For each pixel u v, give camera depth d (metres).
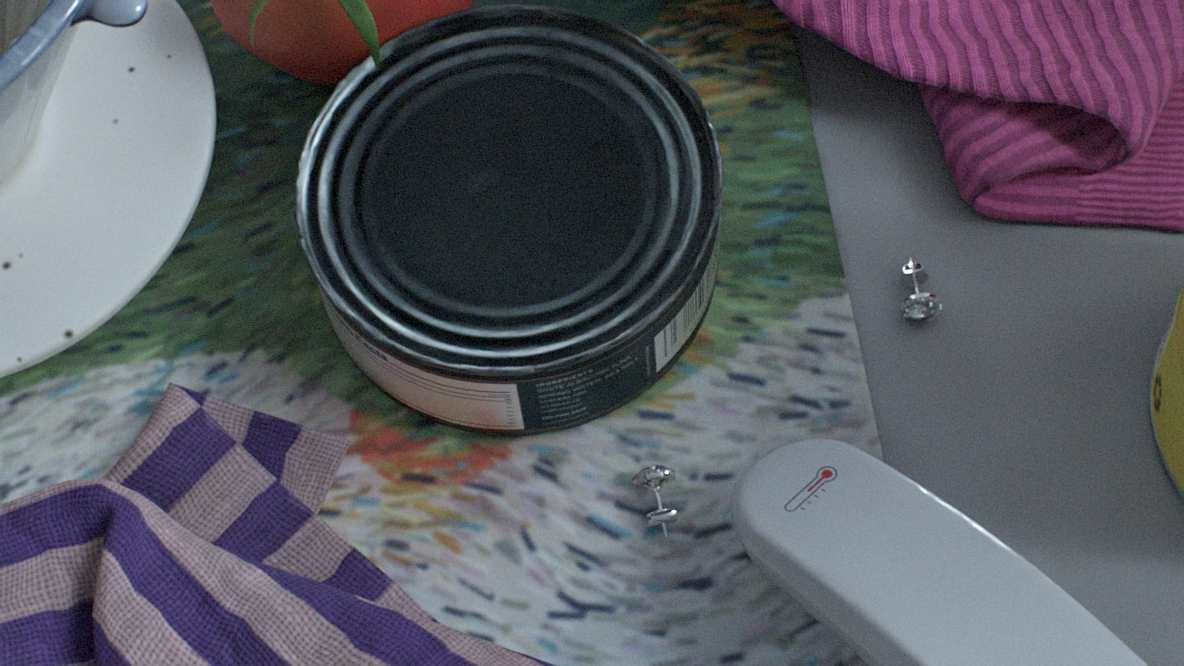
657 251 0.435
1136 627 0.429
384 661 0.411
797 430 0.450
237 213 0.479
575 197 0.443
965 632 0.387
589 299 0.431
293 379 0.460
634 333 0.424
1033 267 0.468
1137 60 0.465
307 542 0.440
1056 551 0.437
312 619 0.414
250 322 0.466
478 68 0.457
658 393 0.455
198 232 0.477
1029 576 0.391
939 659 0.385
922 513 0.403
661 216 0.439
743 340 0.460
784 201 0.475
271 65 0.497
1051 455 0.447
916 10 0.473
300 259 0.473
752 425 0.451
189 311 0.468
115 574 0.412
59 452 0.454
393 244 0.439
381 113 0.454
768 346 0.459
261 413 0.455
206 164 0.465
